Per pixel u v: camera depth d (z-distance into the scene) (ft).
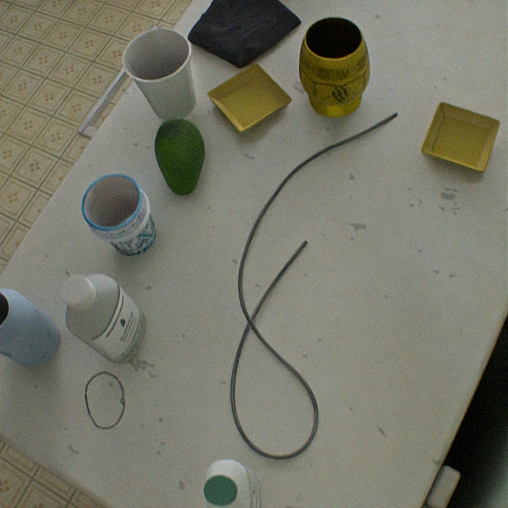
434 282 2.632
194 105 3.089
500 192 2.750
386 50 3.108
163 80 2.734
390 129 2.932
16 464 5.359
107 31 7.118
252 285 2.721
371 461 2.390
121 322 2.419
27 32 7.281
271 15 3.225
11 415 2.618
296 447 2.445
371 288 2.655
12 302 2.387
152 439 2.518
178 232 2.855
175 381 2.600
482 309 2.564
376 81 3.042
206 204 2.892
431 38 3.108
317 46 2.907
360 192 2.827
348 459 2.404
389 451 2.396
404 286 2.641
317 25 2.747
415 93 2.993
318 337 2.603
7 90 6.969
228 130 3.028
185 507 2.401
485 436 3.389
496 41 3.061
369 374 2.521
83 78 6.891
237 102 3.064
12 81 7.011
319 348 2.585
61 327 2.746
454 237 2.697
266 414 2.508
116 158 3.043
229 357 2.613
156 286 2.769
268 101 3.046
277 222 2.818
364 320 2.607
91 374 2.650
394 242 2.720
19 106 6.856
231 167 2.949
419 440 2.398
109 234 2.569
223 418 2.520
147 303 2.744
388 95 3.005
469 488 3.078
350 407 2.480
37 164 6.526
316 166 2.901
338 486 2.369
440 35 3.110
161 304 2.735
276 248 2.772
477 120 2.856
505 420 3.016
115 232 2.556
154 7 7.175
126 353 2.571
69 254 2.877
